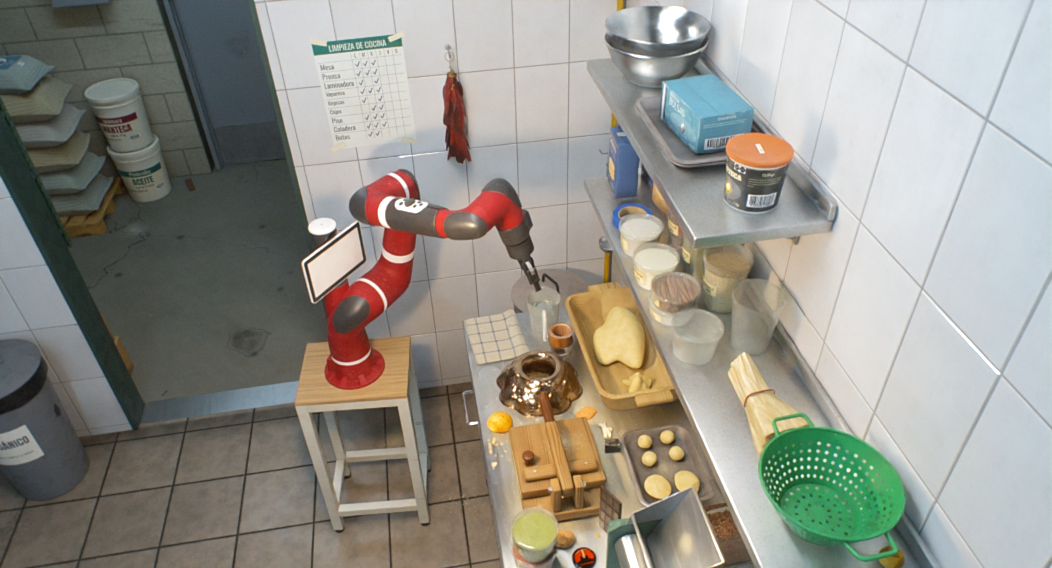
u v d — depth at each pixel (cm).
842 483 143.5
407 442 274.7
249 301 421.3
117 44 469.5
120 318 413.1
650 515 171.2
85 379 328.8
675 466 217.9
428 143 287.2
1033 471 106.5
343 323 243.7
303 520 310.9
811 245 159.9
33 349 301.2
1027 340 104.5
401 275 252.2
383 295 246.9
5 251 285.4
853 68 136.8
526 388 233.1
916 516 135.3
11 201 273.8
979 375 114.7
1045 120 96.8
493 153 294.5
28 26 454.9
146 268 447.7
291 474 329.0
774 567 134.0
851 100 138.7
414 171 293.7
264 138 532.0
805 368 166.5
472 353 256.5
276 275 438.9
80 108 489.6
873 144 133.7
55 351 317.0
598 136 297.6
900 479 133.8
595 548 198.5
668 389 227.4
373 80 268.6
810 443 155.0
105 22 460.7
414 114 279.2
